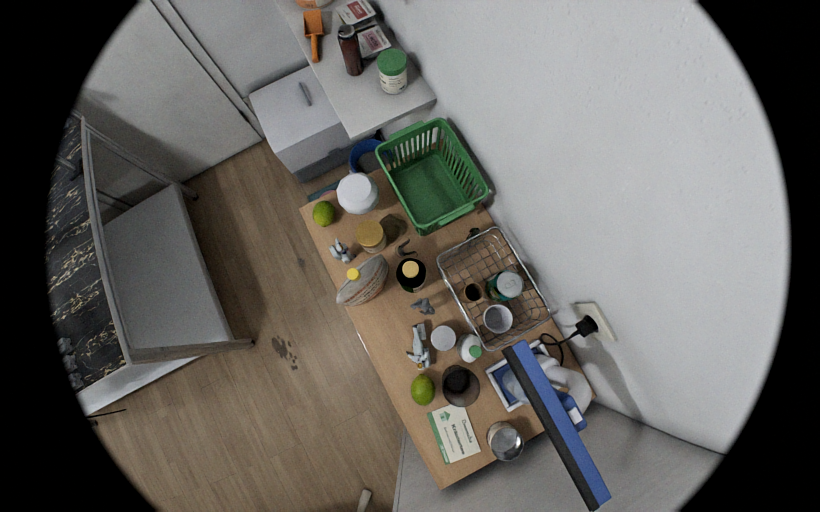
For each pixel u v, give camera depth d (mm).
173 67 1187
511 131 561
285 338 1638
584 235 510
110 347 814
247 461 1502
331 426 1545
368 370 1604
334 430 1541
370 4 873
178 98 1329
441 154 867
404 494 821
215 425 1539
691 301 355
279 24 1306
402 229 850
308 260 1727
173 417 1543
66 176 937
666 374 460
